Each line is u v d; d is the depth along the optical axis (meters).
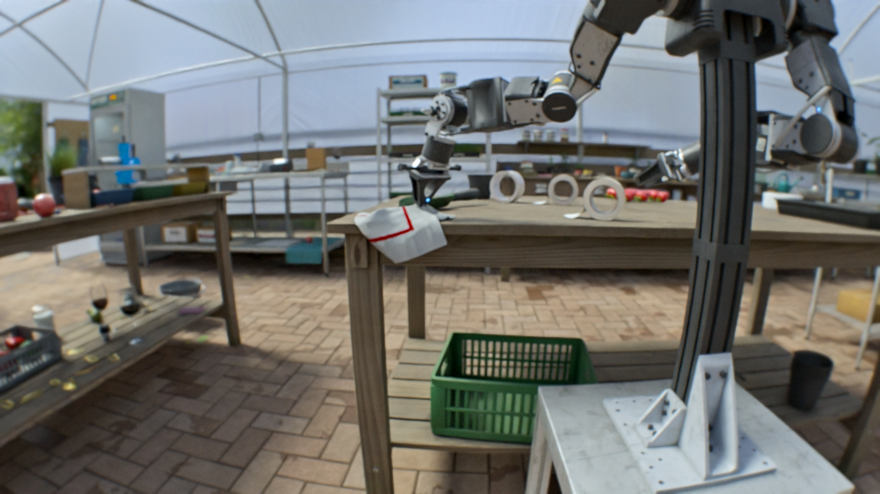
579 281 3.251
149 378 1.593
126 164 1.669
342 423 1.399
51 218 0.909
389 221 0.755
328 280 3.348
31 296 2.593
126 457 1.060
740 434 0.534
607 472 0.517
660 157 0.652
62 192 1.362
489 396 1.129
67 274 3.360
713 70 0.459
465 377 1.230
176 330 1.599
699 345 0.514
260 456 1.178
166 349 1.910
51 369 1.114
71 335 1.424
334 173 3.505
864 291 1.611
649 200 1.408
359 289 0.820
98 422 1.208
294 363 1.864
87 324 1.572
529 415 0.899
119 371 1.617
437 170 0.794
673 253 0.749
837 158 0.392
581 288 3.056
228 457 1.151
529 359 1.178
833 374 1.403
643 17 0.457
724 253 0.482
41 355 1.103
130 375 1.595
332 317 2.494
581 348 1.110
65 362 1.183
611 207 1.089
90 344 1.363
